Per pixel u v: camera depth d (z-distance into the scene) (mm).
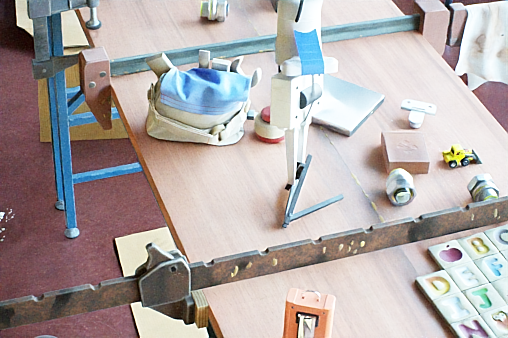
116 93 2147
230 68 2017
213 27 2353
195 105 1961
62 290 1646
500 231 1855
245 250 1808
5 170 3678
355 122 2066
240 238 1831
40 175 3664
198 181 1943
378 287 1750
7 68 4166
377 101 2123
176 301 1724
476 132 2088
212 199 1906
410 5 4647
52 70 2361
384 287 1750
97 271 3315
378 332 1673
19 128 3866
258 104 2133
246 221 1864
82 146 3796
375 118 2111
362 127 2086
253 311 1700
